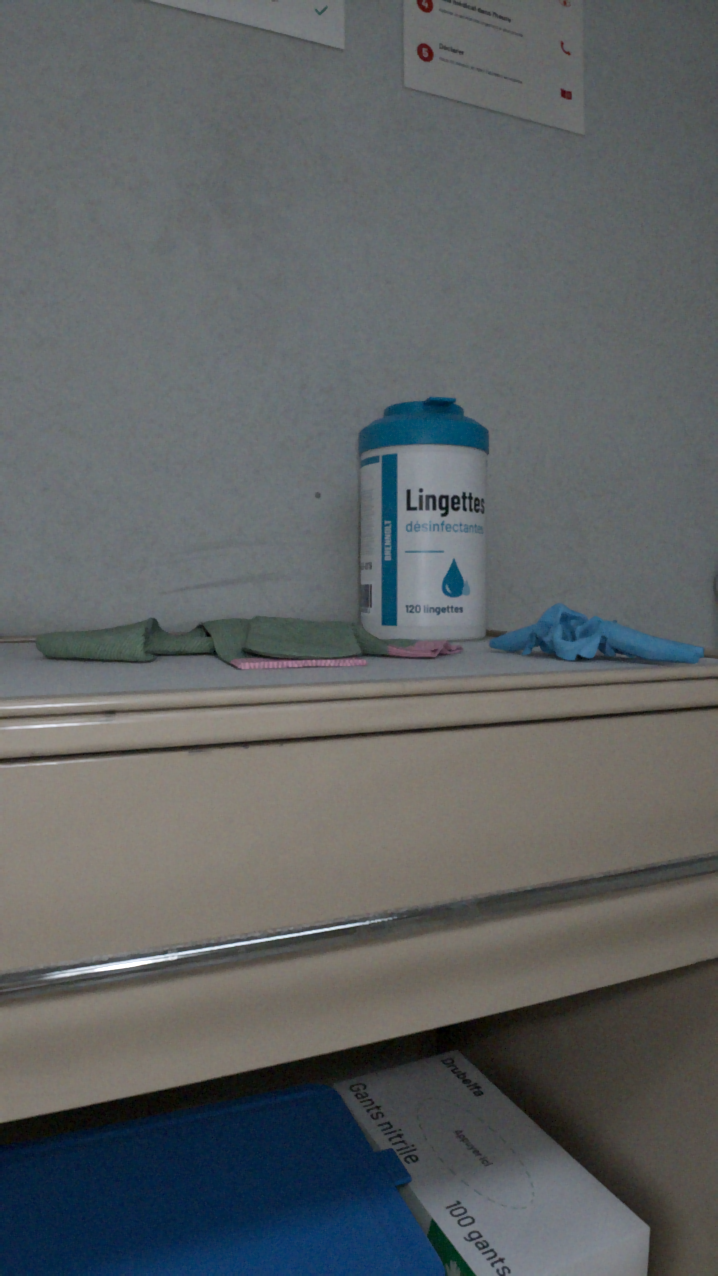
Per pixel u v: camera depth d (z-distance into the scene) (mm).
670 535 905
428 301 775
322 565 746
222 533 709
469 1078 668
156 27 665
